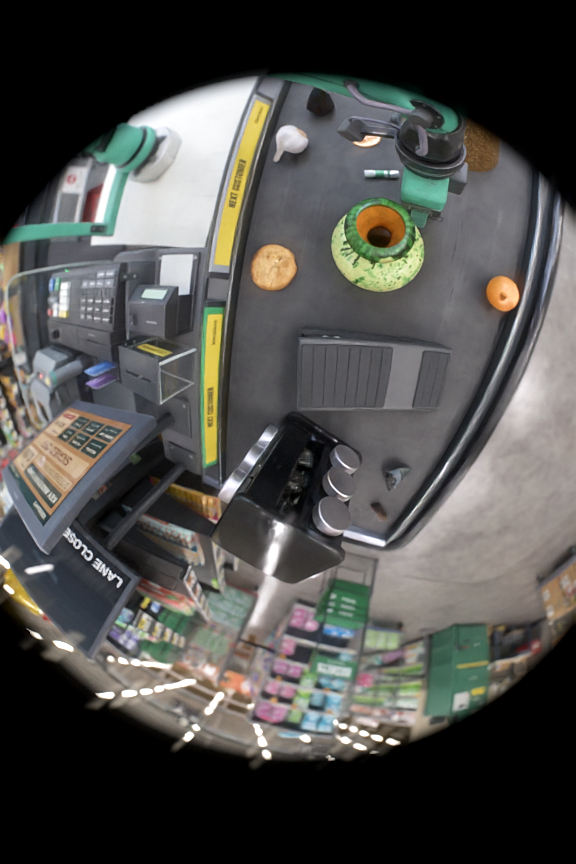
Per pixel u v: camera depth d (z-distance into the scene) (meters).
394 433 0.435
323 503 0.307
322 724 1.267
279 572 0.352
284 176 0.270
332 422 0.462
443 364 0.316
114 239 0.447
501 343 0.294
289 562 0.324
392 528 0.548
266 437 0.421
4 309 0.564
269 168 0.265
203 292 0.387
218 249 0.324
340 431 0.467
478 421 0.373
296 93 0.159
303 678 1.882
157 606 2.296
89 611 0.244
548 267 0.192
